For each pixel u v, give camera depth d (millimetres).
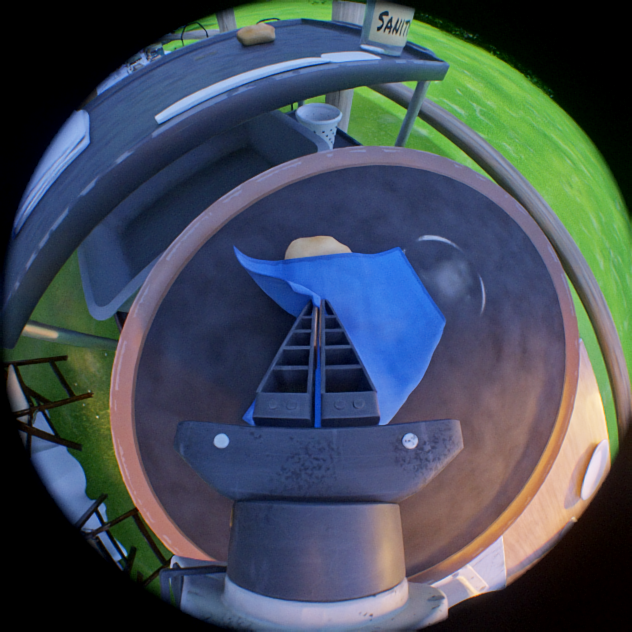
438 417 205
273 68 171
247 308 217
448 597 137
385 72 197
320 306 159
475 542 169
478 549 158
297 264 179
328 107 469
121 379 185
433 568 162
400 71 202
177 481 177
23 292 106
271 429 77
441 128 427
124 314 456
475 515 180
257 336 213
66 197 136
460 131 394
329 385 118
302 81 168
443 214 254
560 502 213
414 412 205
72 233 131
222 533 167
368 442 72
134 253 486
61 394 848
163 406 193
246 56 201
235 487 60
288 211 241
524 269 248
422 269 235
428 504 185
